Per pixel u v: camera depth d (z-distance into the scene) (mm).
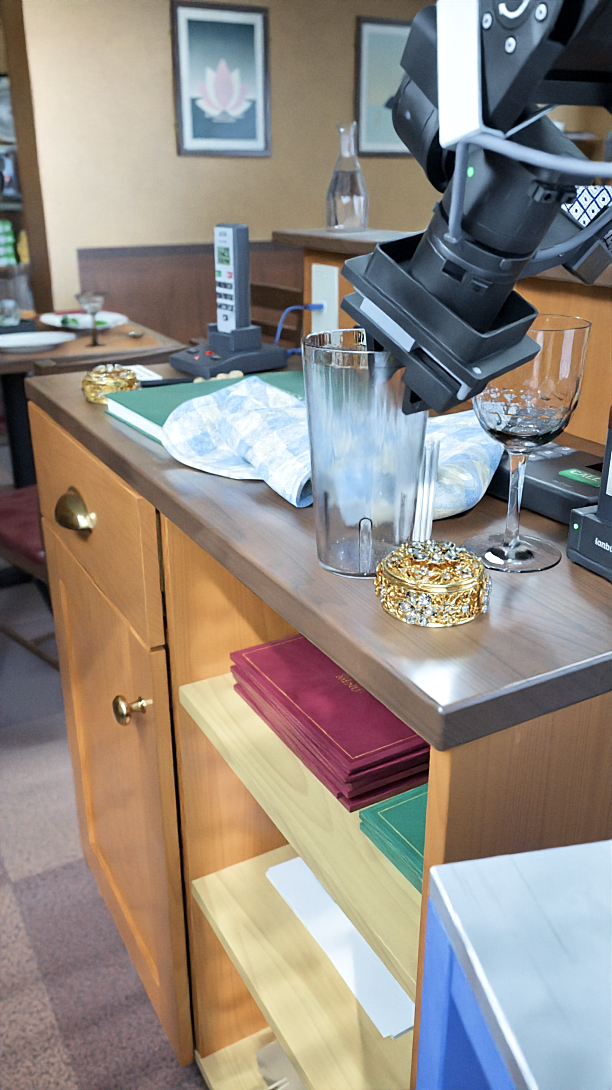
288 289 2774
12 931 1474
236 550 661
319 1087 797
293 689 848
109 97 4098
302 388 1057
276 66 4419
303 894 1004
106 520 967
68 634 1291
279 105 4491
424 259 477
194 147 4347
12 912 1513
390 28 4628
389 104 4766
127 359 1728
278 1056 1105
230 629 941
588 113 8486
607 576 594
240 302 1221
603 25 360
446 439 768
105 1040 1288
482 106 401
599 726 548
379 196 4929
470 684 480
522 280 962
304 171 4671
